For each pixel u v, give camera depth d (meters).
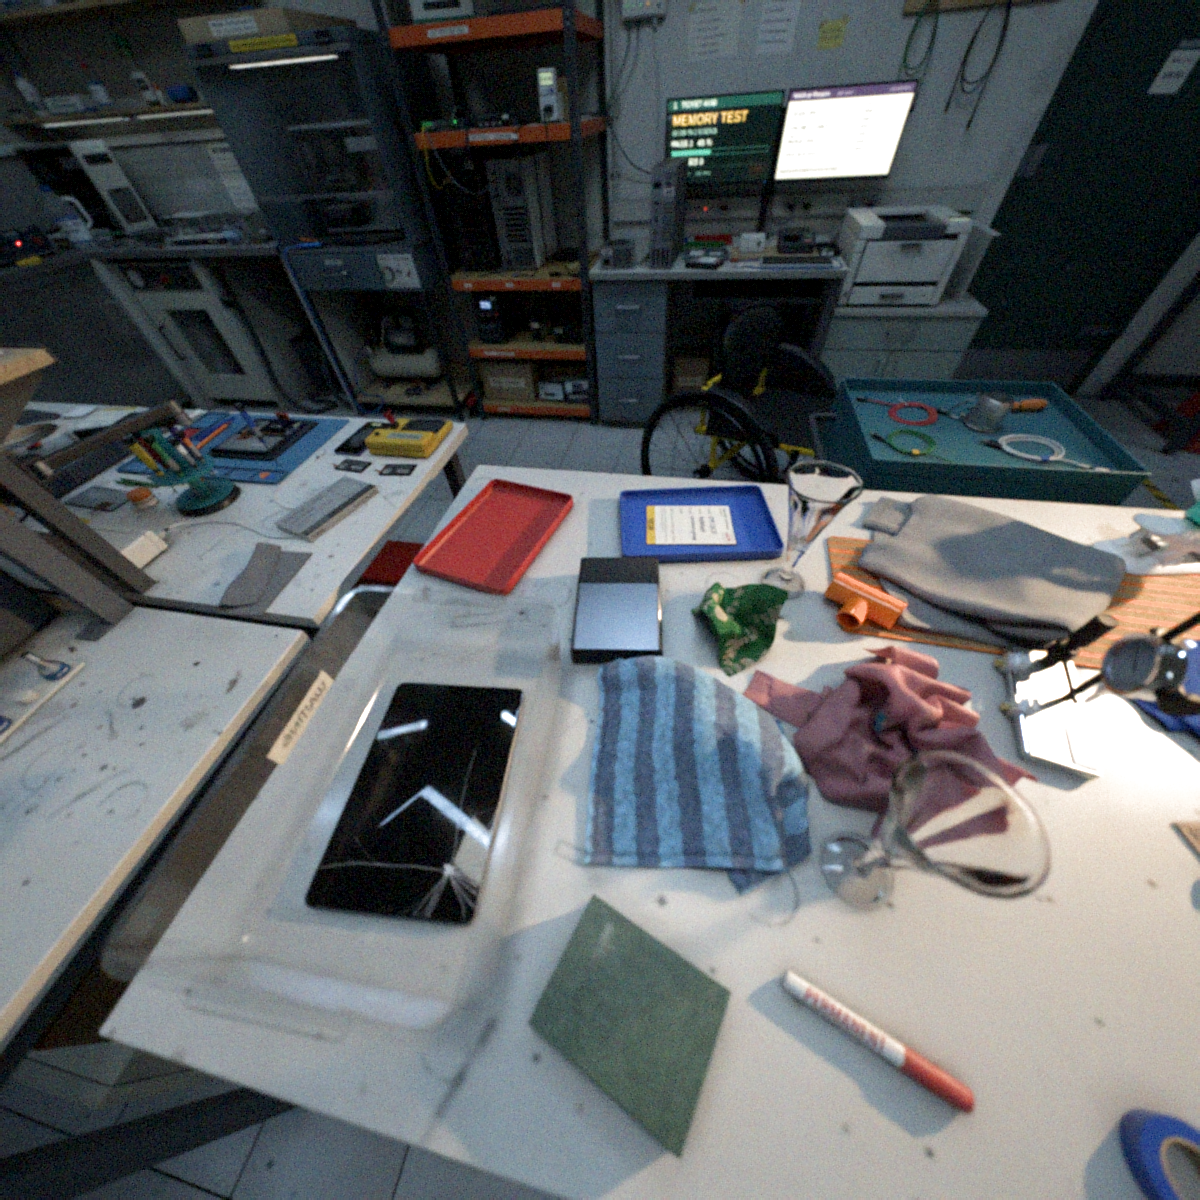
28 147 2.400
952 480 0.862
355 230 2.296
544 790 0.494
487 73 2.079
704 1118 0.331
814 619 0.630
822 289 1.953
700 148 2.001
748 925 0.405
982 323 2.420
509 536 0.782
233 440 1.087
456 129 1.804
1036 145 1.922
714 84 1.971
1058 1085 0.332
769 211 2.225
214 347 3.012
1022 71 1.789
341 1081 0.353
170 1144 0.589
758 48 1.873
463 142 1.816
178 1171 0.837
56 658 0.683
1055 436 0.932
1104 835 0.437
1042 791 0.466
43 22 2.180
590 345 2.311
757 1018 0.365
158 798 0.531
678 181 1.801
